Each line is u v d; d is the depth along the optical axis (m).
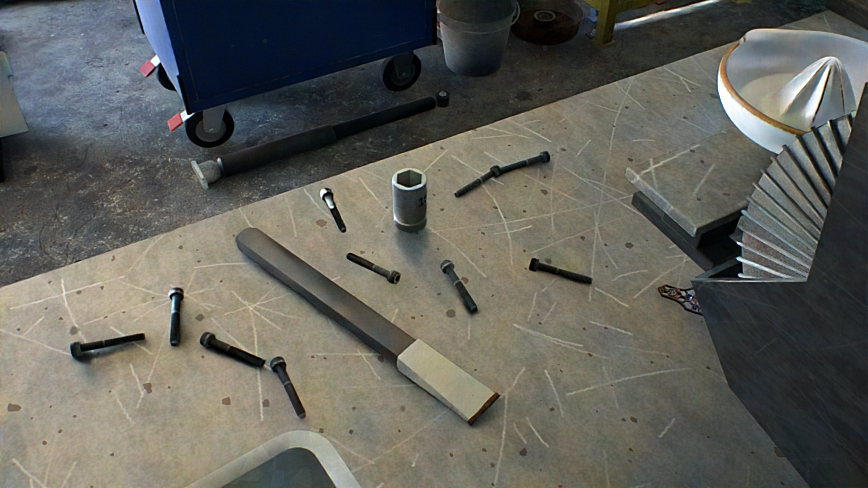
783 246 0.306
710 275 0.340
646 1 2.374
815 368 0.291
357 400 0.420
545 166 0.564
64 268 0.490
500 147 0.579
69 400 0.420
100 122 2.114
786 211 0.298
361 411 0.416
